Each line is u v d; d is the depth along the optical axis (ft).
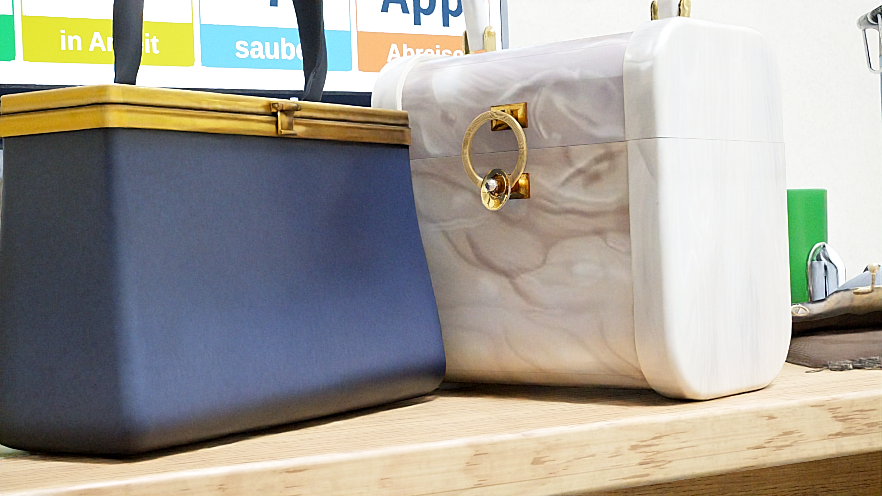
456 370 2.157
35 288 1.649
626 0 4.923
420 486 1.657
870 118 5.476
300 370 1.803
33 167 1.662
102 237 1.604
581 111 1.975
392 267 2.010
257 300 1.758
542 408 1.948
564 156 1.995
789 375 2.252
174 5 3.487
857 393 1.999
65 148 1.637
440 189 2.134
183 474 1.521
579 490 1.766
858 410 1.995
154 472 1.519
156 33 3.462
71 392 1.612
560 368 2.031
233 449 1.669
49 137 1.649
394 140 2.054
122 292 1.591
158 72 3.464
